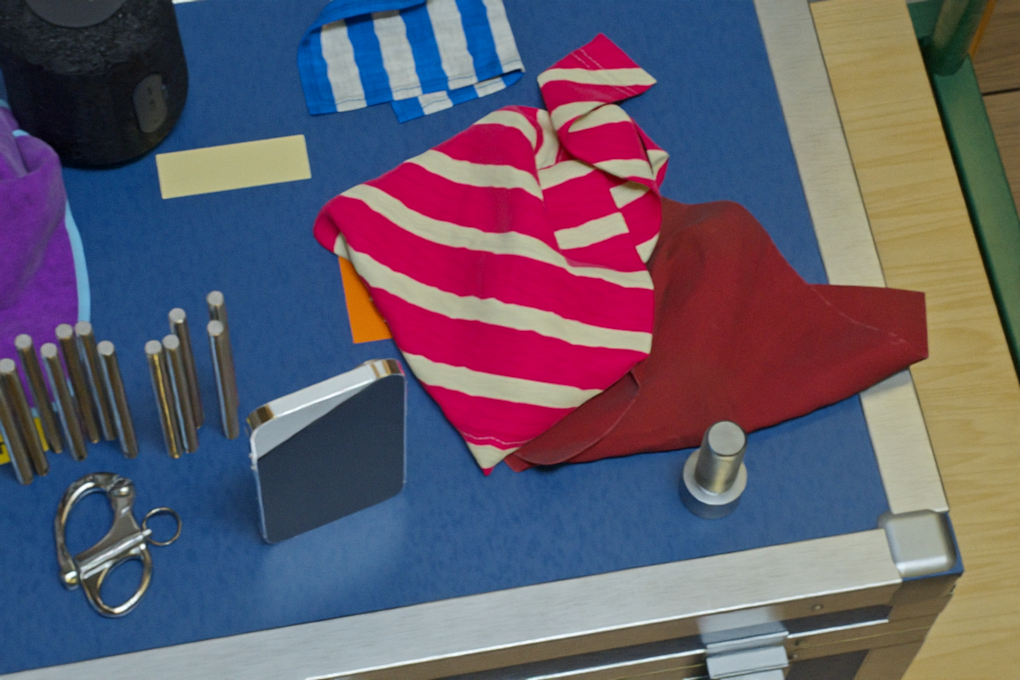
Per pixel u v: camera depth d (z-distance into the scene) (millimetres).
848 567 1192
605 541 1195
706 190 1277
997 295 1685
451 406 1208
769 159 1286
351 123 1285
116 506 1180
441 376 1213
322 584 1180
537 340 1203
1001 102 1957
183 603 1174
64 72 1178
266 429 1062
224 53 1300
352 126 1285
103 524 1189
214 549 1185
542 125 1281
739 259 1237
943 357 1641
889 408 1228
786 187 1280
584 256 1245
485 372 1206
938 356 1641
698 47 1313
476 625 1173
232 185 1267
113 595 1174
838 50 1737
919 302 1254
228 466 1203
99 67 1178
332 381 1063
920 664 1552
